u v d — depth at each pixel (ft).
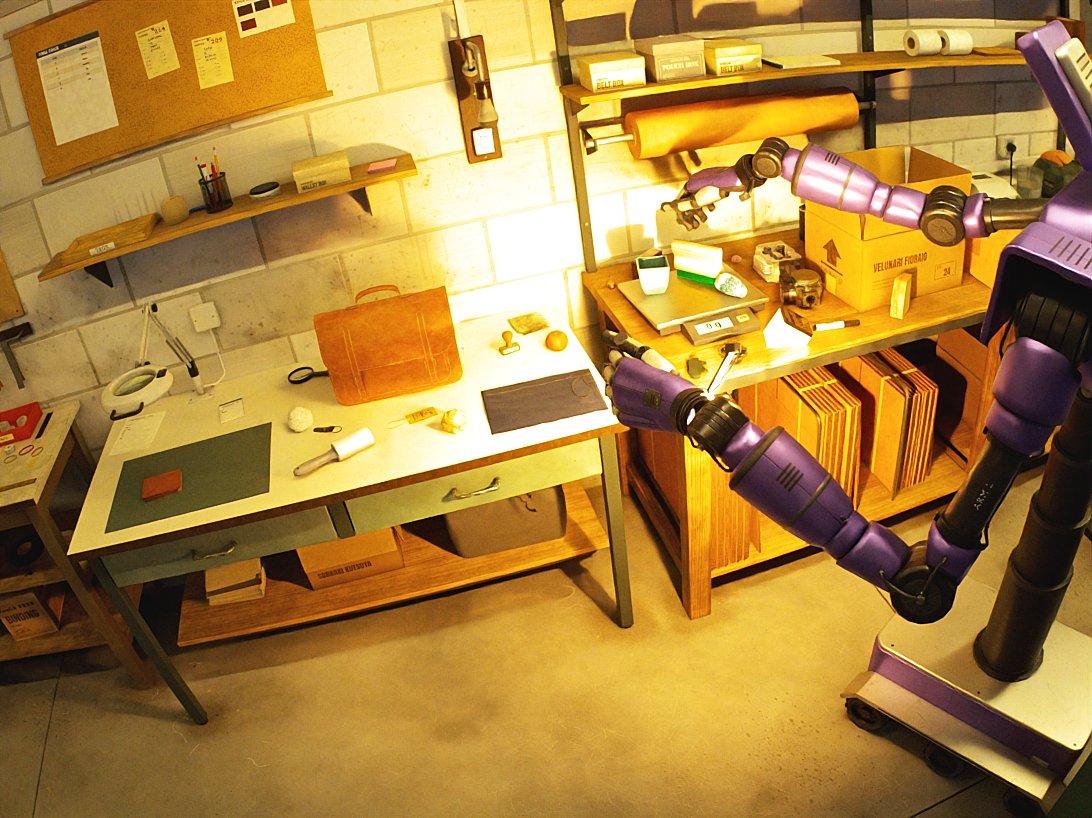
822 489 4.202
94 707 7.556
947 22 7.947
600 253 8.459
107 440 7.384
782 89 7.981
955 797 5.562
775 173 6.215
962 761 5.503
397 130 7.298
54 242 6.865
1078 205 3.444
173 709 7.531
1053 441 4.663
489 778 6.608
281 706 7.523
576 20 7.154
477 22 6.955
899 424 7.814
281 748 7.055
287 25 6.485
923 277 6.993
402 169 6.926
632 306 7.649
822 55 7.700
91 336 7.447
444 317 6.996
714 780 6.274
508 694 7.430
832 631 7.467
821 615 7.673
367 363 6.980
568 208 8.121
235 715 7.442
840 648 7.264
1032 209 5.059
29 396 7.544
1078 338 3.109
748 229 8.737
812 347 6.585
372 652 8.084
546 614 8.286
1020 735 5.156
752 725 6.703
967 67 8.299
